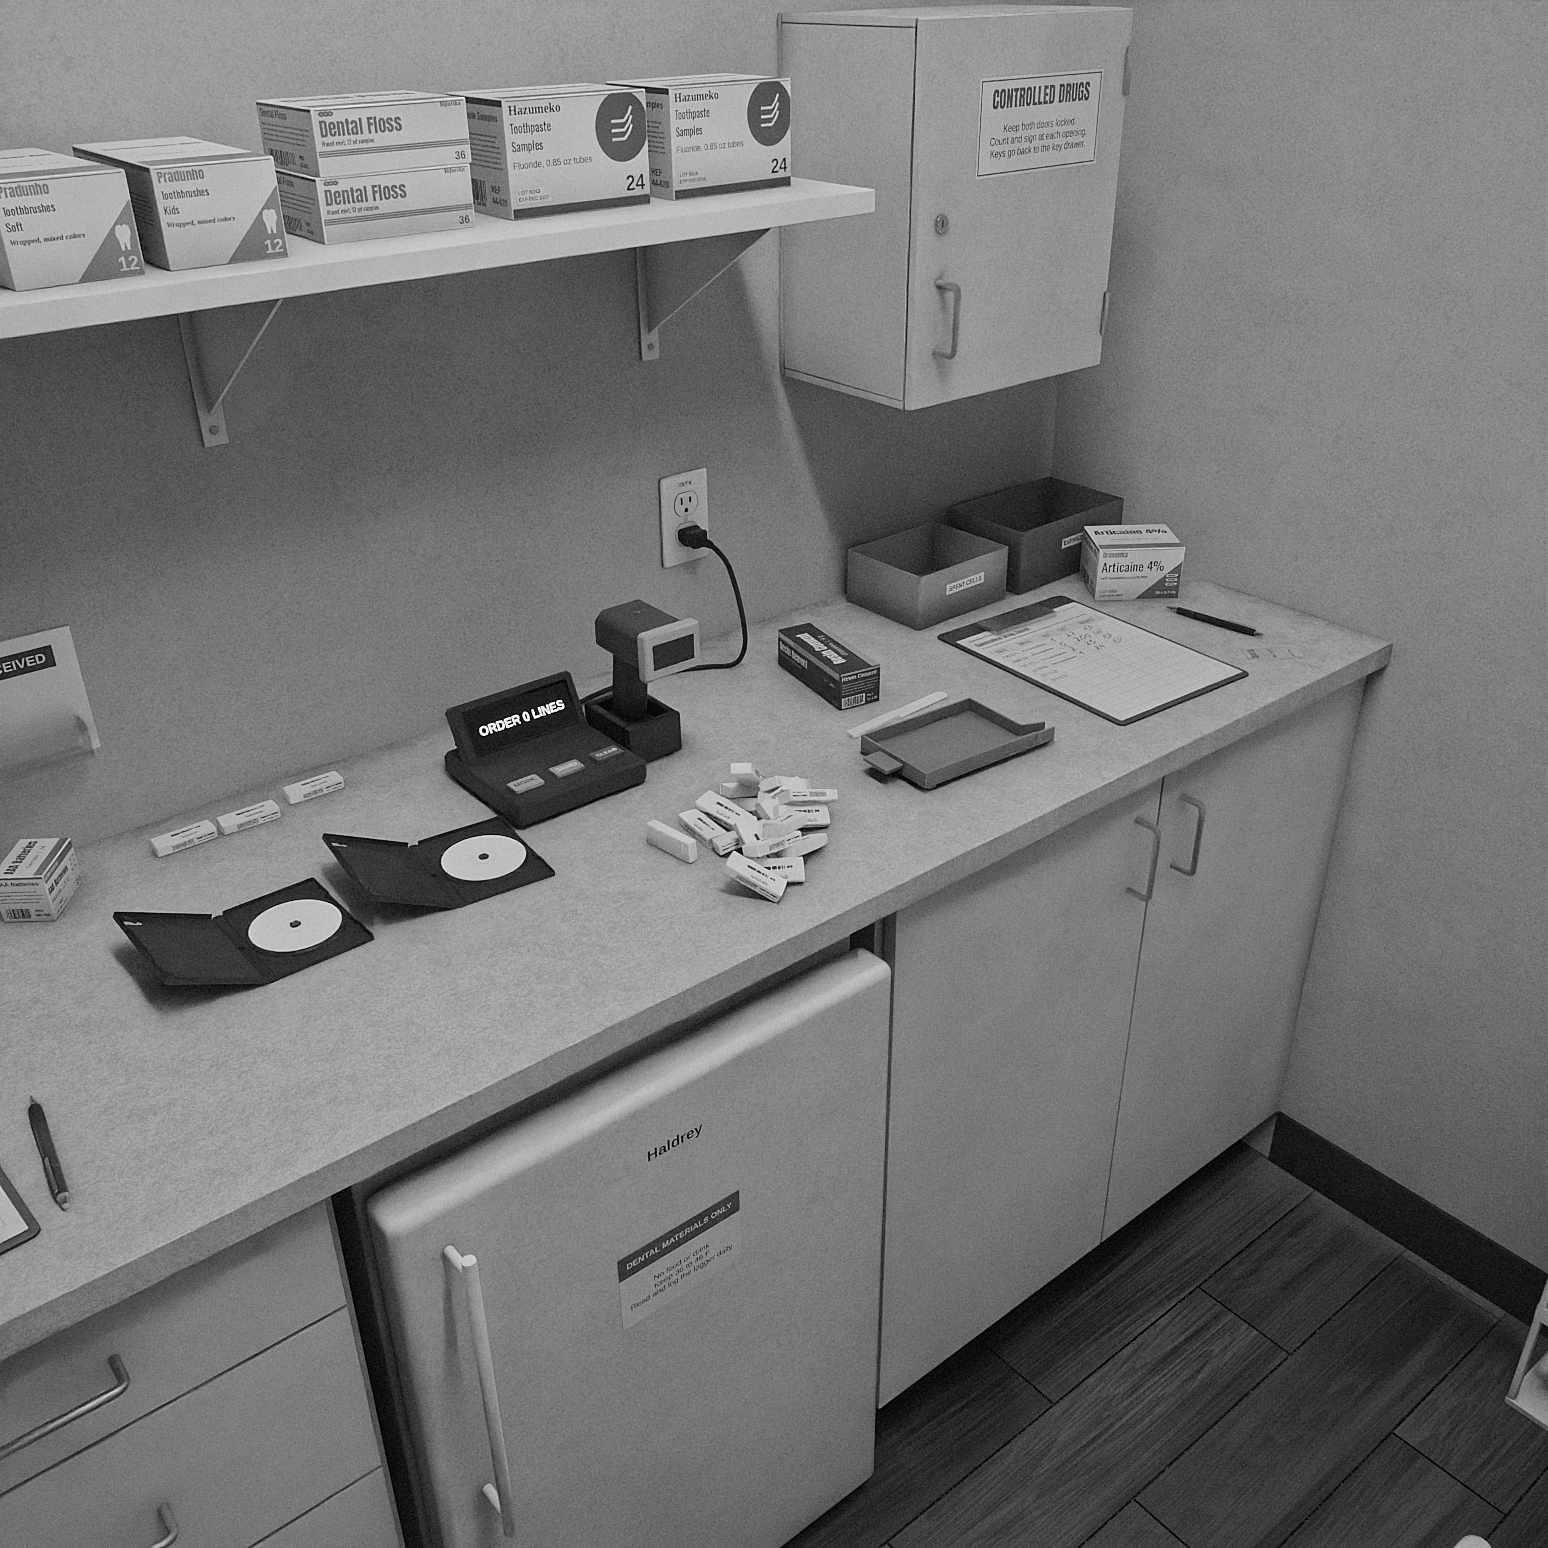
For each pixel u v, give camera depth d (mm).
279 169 1257
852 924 1386
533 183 1327
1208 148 1870
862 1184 1548
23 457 1322
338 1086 1165
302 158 1217
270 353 1428
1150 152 1936
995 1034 1671
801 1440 1666
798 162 1689
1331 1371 1988
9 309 1029
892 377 1681
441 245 1220
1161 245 1967
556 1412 1361
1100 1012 1808
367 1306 1280
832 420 1922
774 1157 1430
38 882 1349
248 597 1505
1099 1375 1987
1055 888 1637
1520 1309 2050
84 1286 996
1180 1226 2217
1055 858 1614
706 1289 1440
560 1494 1413
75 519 1370
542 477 1674
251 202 1147
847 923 1381
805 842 1427
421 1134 1139
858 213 1475
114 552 1404
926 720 1671
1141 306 2022
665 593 1852
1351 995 2114
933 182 1569
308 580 1540
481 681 1725
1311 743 1899
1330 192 1764
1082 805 1562
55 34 1218
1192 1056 2020
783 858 1405
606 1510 1472
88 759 1462
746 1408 1567
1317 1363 2000
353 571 1569
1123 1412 1936
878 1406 1824
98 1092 1163
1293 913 2056
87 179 1071
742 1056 1340
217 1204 1056
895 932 1478
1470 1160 2045
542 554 1713
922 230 1585
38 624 1384
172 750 1515
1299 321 1847
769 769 1610
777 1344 1559
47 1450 1057
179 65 1285
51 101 1234
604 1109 1263
